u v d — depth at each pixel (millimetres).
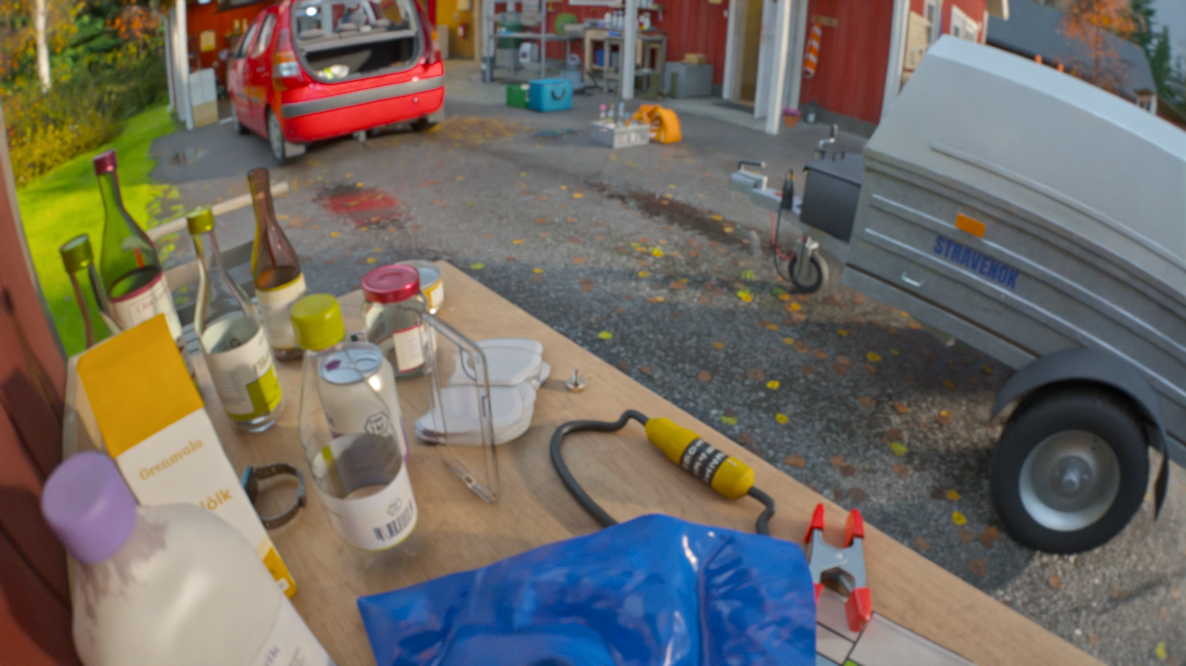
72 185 4586
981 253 1280
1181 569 939
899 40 5208
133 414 233
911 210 1401
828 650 334
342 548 403
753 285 2554
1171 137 749
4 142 346
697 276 2600
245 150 4952
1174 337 843
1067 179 1003
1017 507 1219
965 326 1386
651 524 389
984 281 1293
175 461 253
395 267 592
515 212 3228
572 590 345
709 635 346
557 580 351
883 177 1438
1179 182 740
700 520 448
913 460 1583
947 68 1182
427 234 2944
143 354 246
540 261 2685
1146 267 873
